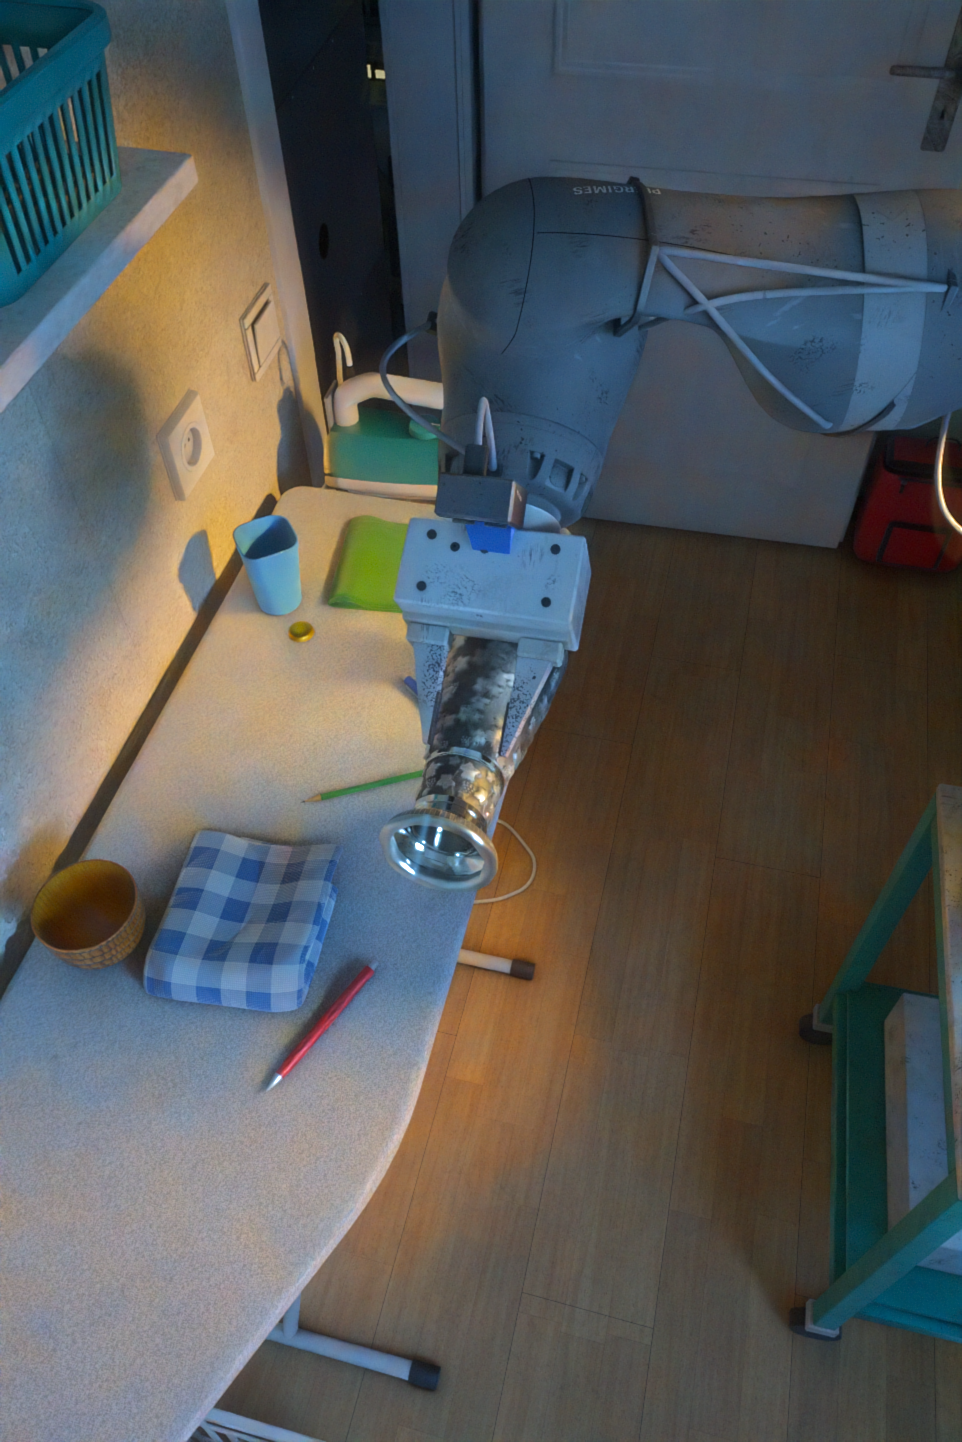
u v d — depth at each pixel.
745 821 2.094
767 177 1.946
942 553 2.415
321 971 0.961
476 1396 1.515
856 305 0.605
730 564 2.539
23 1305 0.801
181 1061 0.913
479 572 0.634
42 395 0.907
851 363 0.619
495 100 1.945
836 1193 1.478
